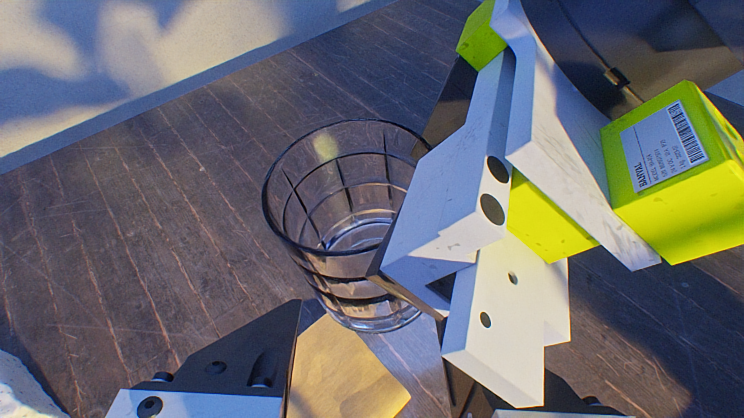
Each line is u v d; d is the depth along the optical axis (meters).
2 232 0.511
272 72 0.706
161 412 0.101
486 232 0.074
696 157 0.072
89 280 0.454
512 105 0.091
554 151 0.078
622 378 0.349
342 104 0.631
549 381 0.132
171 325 0.412
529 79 0.092
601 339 0.371
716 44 0.090
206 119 0.632
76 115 0.698
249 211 0.503
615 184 0.084
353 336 0.378
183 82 0.779
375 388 0.343
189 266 0.457
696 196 0.073
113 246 0.483
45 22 0.599
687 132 0.077
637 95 0.103
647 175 0.078
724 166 0.068
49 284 0.455
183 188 0.538
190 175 0.553
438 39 0.737
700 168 0.070
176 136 0.610
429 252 0.084
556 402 0.121
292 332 0.145
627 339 0.369
